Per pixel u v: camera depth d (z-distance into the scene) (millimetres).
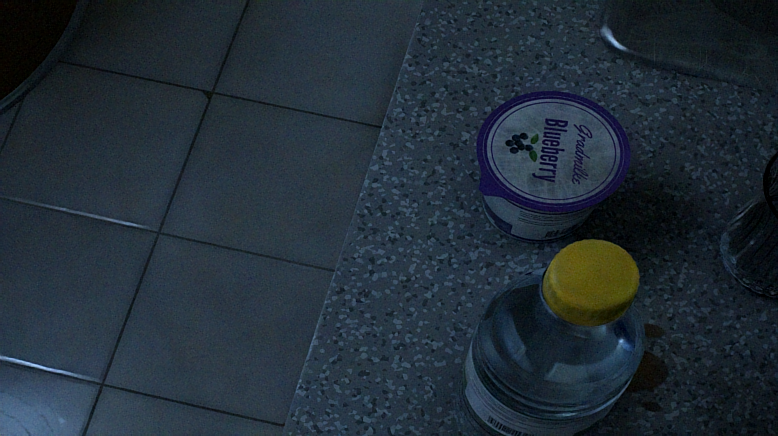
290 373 1698
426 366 764
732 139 821
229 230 1765
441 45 838
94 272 1738
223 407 1679
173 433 1665
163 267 1744
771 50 842
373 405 754
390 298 778
